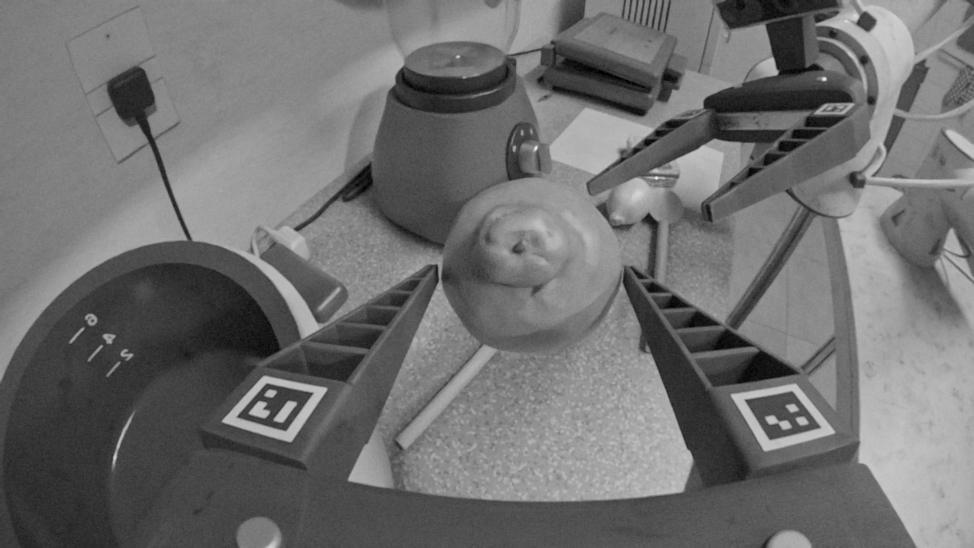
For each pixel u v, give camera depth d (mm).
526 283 116
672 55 734
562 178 541
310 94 463
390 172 409
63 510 96
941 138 398
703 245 447
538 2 946
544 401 311
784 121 178
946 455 221
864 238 512
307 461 52
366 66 533
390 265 421
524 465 268
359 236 453
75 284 167
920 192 446
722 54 1331
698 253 437
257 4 349
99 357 180
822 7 159
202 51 314
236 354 258
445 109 365
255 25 358
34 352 128
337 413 65
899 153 1843
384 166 412
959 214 360
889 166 1928
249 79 377
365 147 590
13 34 139
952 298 393
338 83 498
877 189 618
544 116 670
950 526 154
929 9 240
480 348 335
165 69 285
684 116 228
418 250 439
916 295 411
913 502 199
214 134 359
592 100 722
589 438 284
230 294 211
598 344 352
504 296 125
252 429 55
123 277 187
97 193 252
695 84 812
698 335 91
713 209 125
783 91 177
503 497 249
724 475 53
